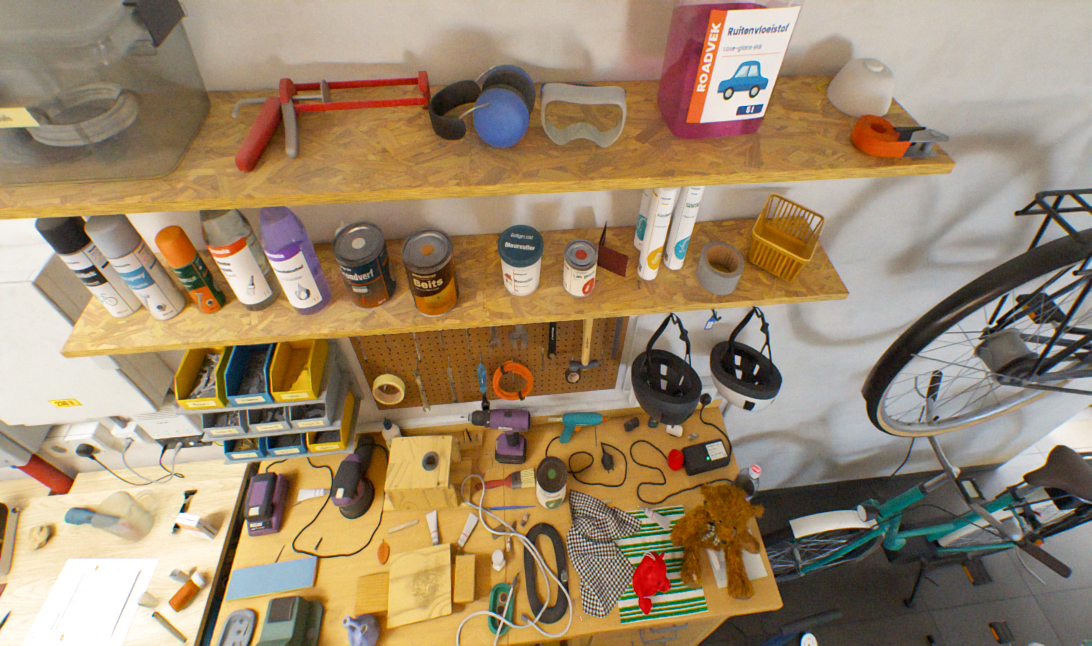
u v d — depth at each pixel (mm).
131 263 869
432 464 1624
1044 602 2306
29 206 666
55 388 1175
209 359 1267
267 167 735
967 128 1106
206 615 1413
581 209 1134
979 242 1380
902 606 2274
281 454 1388
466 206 1091
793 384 1803
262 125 748
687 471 1634
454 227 1127
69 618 1378
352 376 1442
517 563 1468
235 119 808
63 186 693
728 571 1441
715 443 1670
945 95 1041
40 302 992
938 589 2323
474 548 1488
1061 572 1354
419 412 1638
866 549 2038
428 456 1494
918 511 2542
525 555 1465
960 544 2300
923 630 2219
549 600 1412
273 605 1290
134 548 1493
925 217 1286
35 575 1440
